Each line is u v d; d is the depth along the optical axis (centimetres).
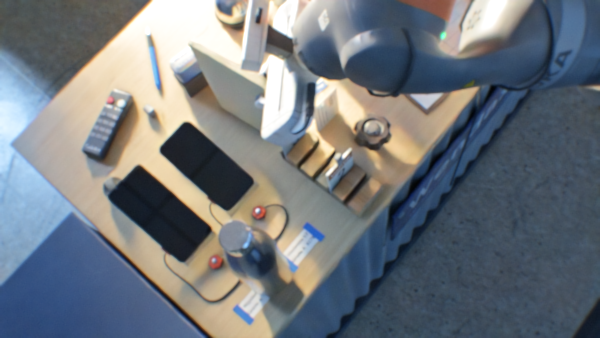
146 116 105.5
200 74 102.1
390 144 98.6
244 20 108.5
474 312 178.4
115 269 91.1
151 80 108.0
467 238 186.5
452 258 184.8
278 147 100.6
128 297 89.4
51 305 90.2
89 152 102.2
